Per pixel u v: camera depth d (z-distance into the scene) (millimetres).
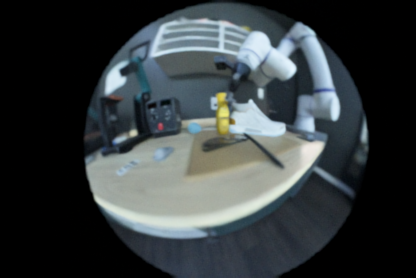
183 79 466
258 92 711
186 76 462
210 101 621
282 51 179
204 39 188
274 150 165
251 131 320
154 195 53
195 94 556
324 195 371
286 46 150
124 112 327
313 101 260
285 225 327
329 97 139
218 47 273
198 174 97
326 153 638
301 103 366
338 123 376
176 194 63
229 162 127
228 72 511
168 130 321
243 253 195
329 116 180
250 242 275
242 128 329
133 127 430
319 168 756
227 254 196
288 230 271
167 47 162
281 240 215
